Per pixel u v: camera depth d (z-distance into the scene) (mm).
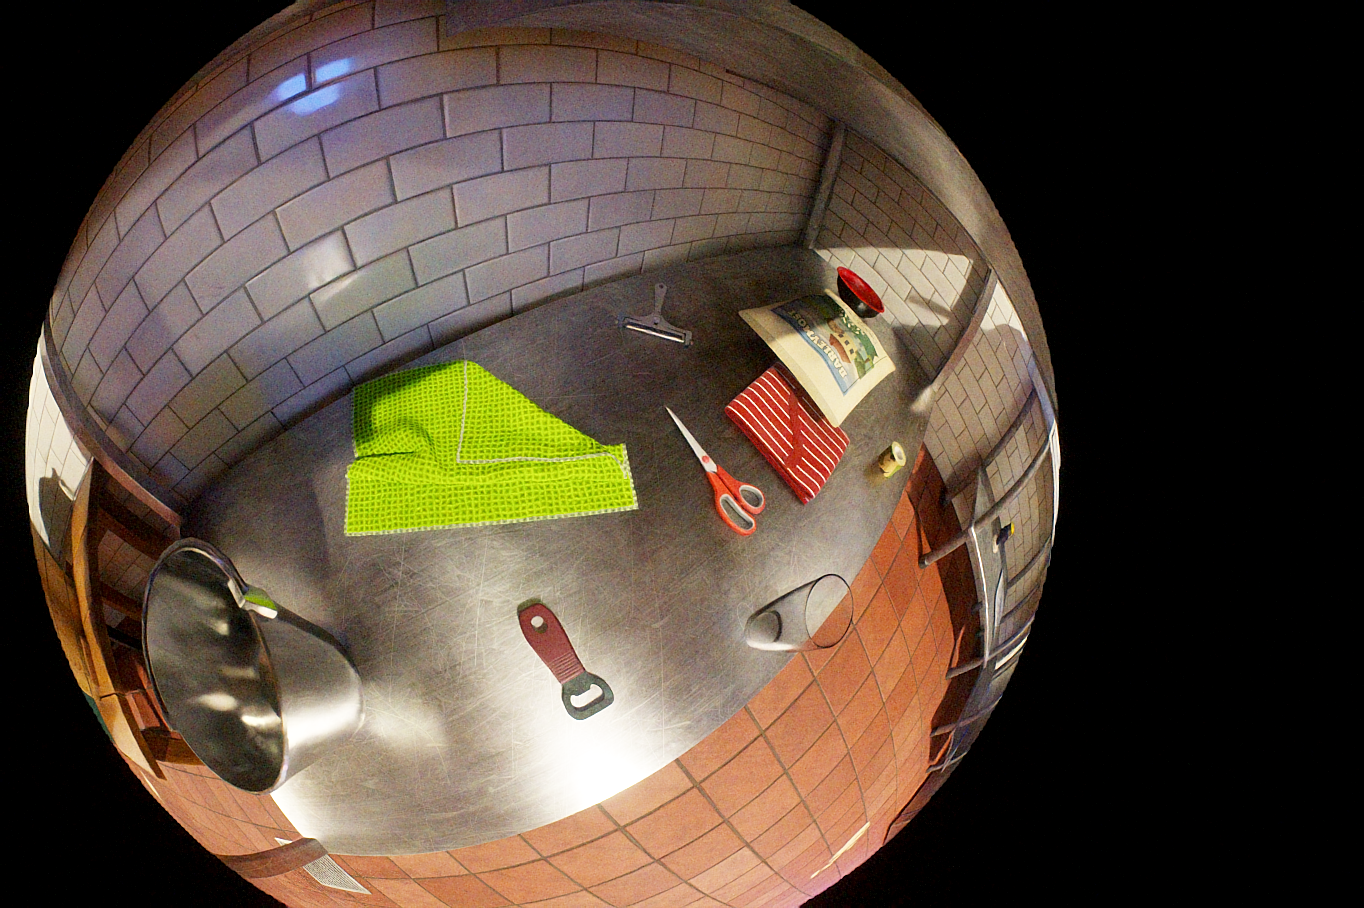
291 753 154
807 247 872
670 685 370
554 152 423
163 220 150
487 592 428
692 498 481
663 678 375
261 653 352
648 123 419
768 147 523
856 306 681
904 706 378
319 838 204
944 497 631
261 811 282
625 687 372
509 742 340
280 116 171
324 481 492
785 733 453
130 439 302
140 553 435
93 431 180
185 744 165
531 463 490
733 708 346
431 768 316
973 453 505
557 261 620
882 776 255
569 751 334
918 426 548
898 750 289
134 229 106
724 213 693
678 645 393
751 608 408
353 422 535
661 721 348
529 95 317
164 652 178
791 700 488
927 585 541
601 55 270
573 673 372
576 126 391
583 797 300
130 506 359
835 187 636
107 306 135
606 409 545
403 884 257
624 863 332
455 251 503
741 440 522
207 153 132
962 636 394
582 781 313
